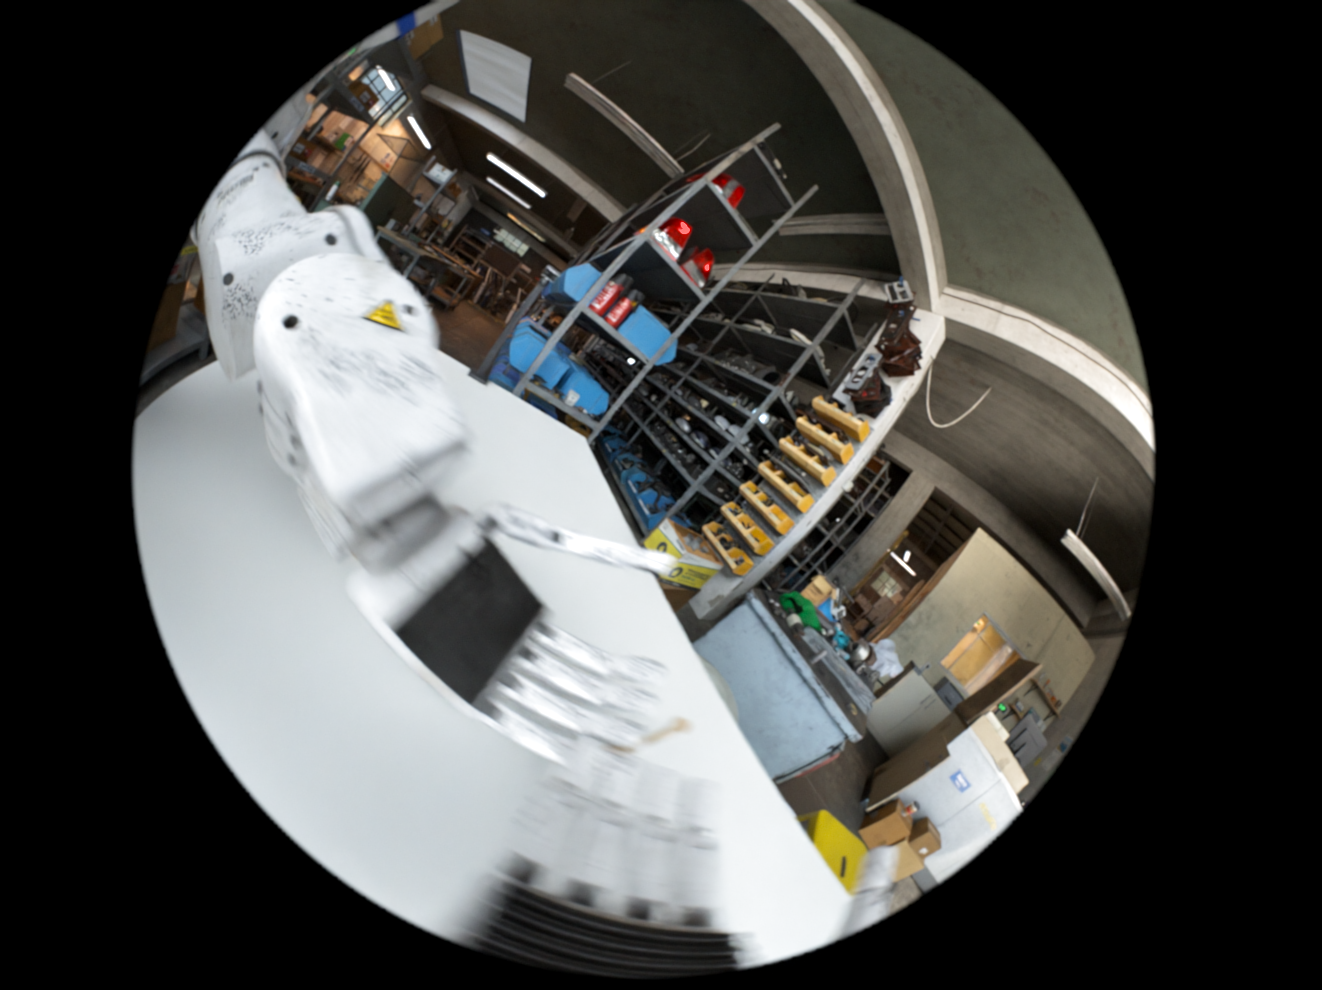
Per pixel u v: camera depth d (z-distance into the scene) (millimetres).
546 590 332
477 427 525
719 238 1815
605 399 1991
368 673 118
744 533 1948
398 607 88
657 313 4874
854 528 4920
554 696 124
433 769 96
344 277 64
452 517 130
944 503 5464
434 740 115
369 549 85
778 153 1572
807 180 1682
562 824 53
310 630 102
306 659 86
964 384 2101
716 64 863
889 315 1673
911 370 1566
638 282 2311
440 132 2927
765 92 972
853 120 671
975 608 1902
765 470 2038
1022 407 1402
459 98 1866
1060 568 1276
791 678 775
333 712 77
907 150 675
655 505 2800
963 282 1265
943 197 822
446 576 112
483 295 7258
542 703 118
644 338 1777
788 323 3025
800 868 98
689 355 3651
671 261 1503
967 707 877
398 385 83
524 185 5237
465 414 527
